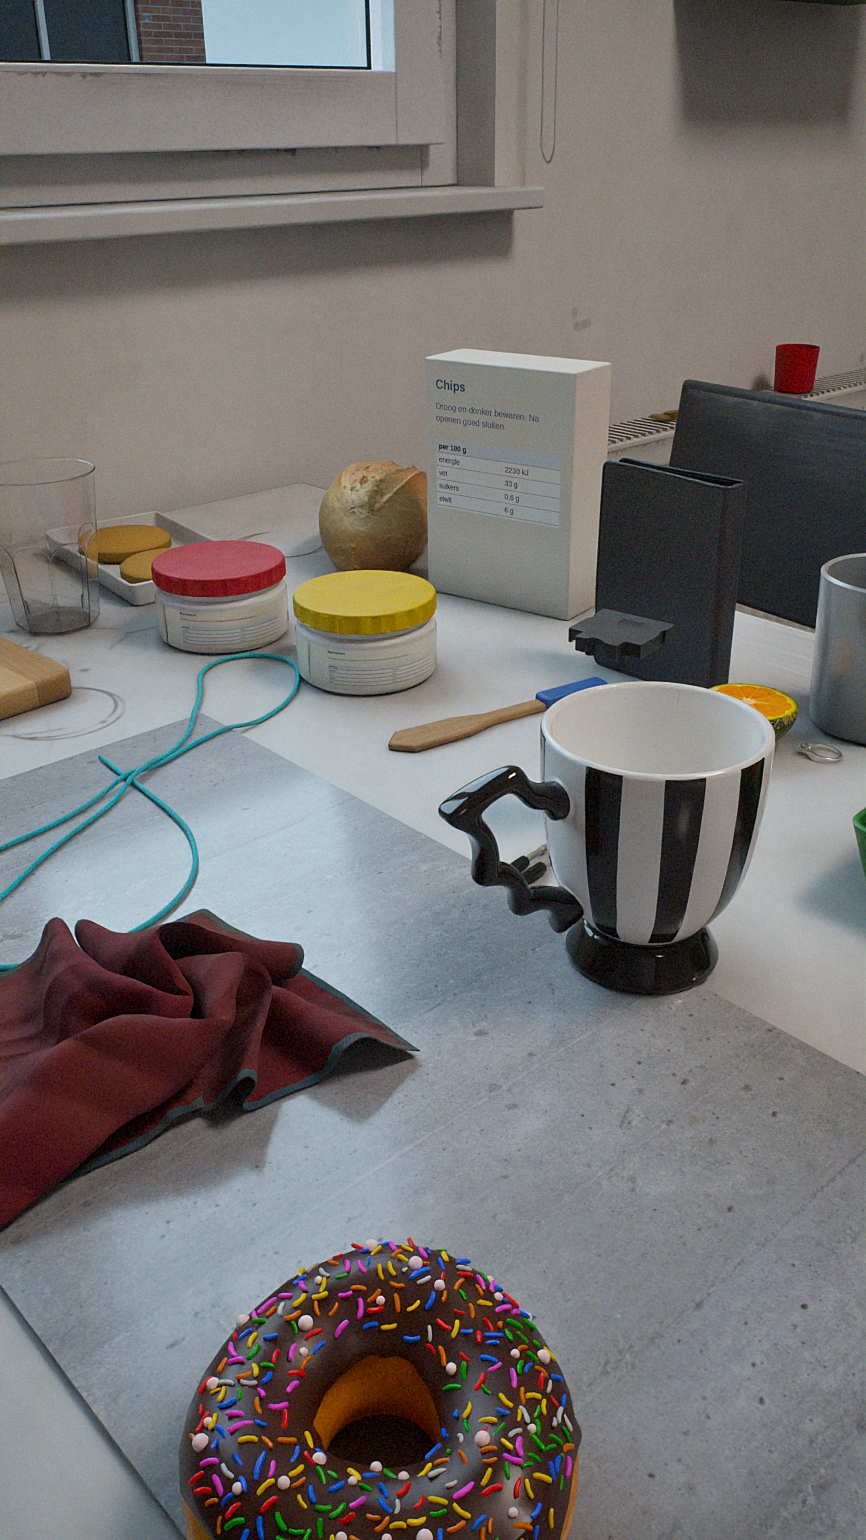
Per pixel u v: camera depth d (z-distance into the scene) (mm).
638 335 1653
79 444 1188
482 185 1428
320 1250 416
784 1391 368
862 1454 350
